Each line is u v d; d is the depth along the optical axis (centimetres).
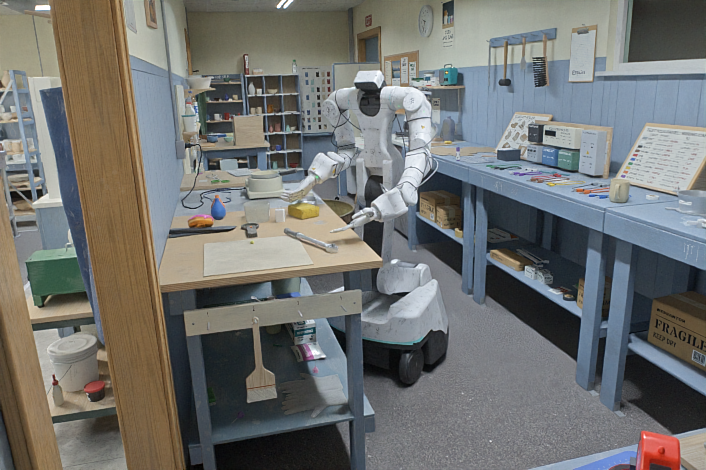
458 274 410.6
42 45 736.6
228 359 232.5
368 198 261.0
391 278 262.7
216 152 525.6
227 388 210.1
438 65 518.4
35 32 681.4
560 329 315.5
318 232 208.2
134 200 139.5
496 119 423.2
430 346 268.7
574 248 343.7
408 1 576.4
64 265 213.3
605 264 236.2
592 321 243.8
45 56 740.9
